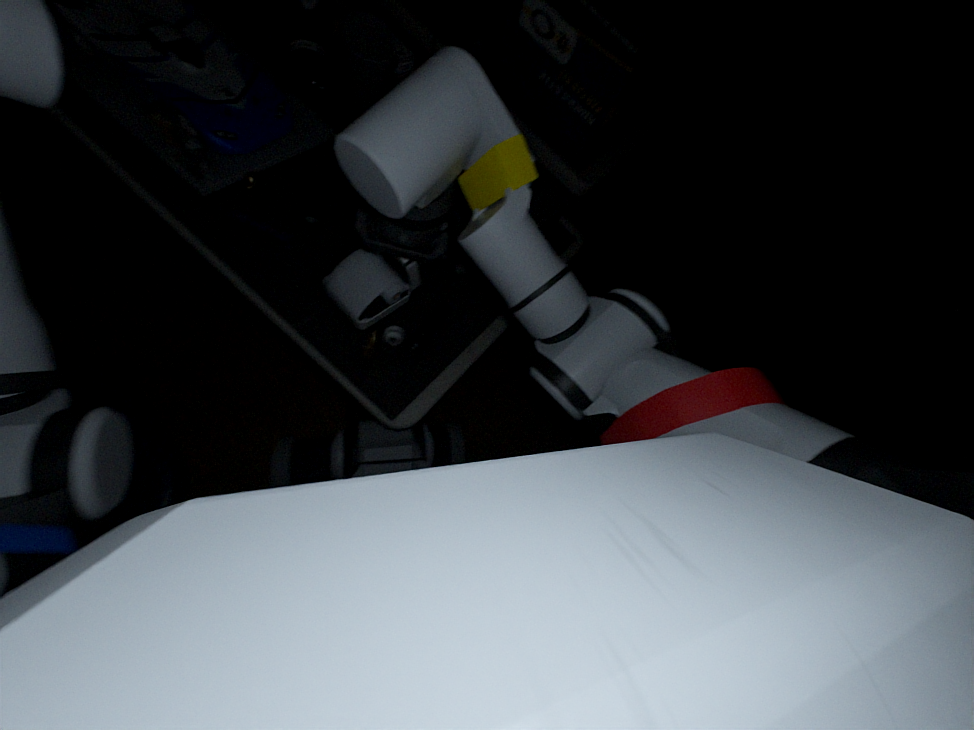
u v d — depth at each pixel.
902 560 0.068
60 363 0.618
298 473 0.904
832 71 5.716
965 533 0.078
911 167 2.123
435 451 1.015
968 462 2.742
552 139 0.923
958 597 0.064
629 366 0.289
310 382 1.185
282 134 0.604
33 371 0.206
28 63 0.177
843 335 2.706
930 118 6.770
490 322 0.650
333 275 0.515
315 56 0.718
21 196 1.067
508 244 0.271
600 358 0.302
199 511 0.062
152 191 0.511
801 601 0.056
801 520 0.076
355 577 0.052
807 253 2.813
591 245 1.972
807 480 0.094
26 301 0.207
